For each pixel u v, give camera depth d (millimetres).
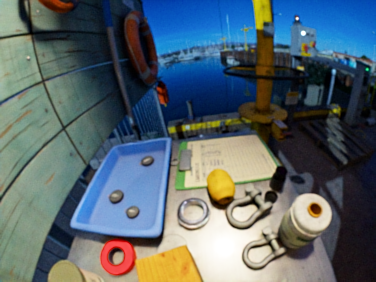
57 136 302
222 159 452
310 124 1875
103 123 536
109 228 250
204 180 392
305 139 1733
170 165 472
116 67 606
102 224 302
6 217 102
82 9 335
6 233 86
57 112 305
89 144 439
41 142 246
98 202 361
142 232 242
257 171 385
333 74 2111
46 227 201
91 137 454
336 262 475
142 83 1050
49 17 200
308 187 1132
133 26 678
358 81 1282
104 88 552
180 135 2068
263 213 266
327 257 148
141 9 1052
